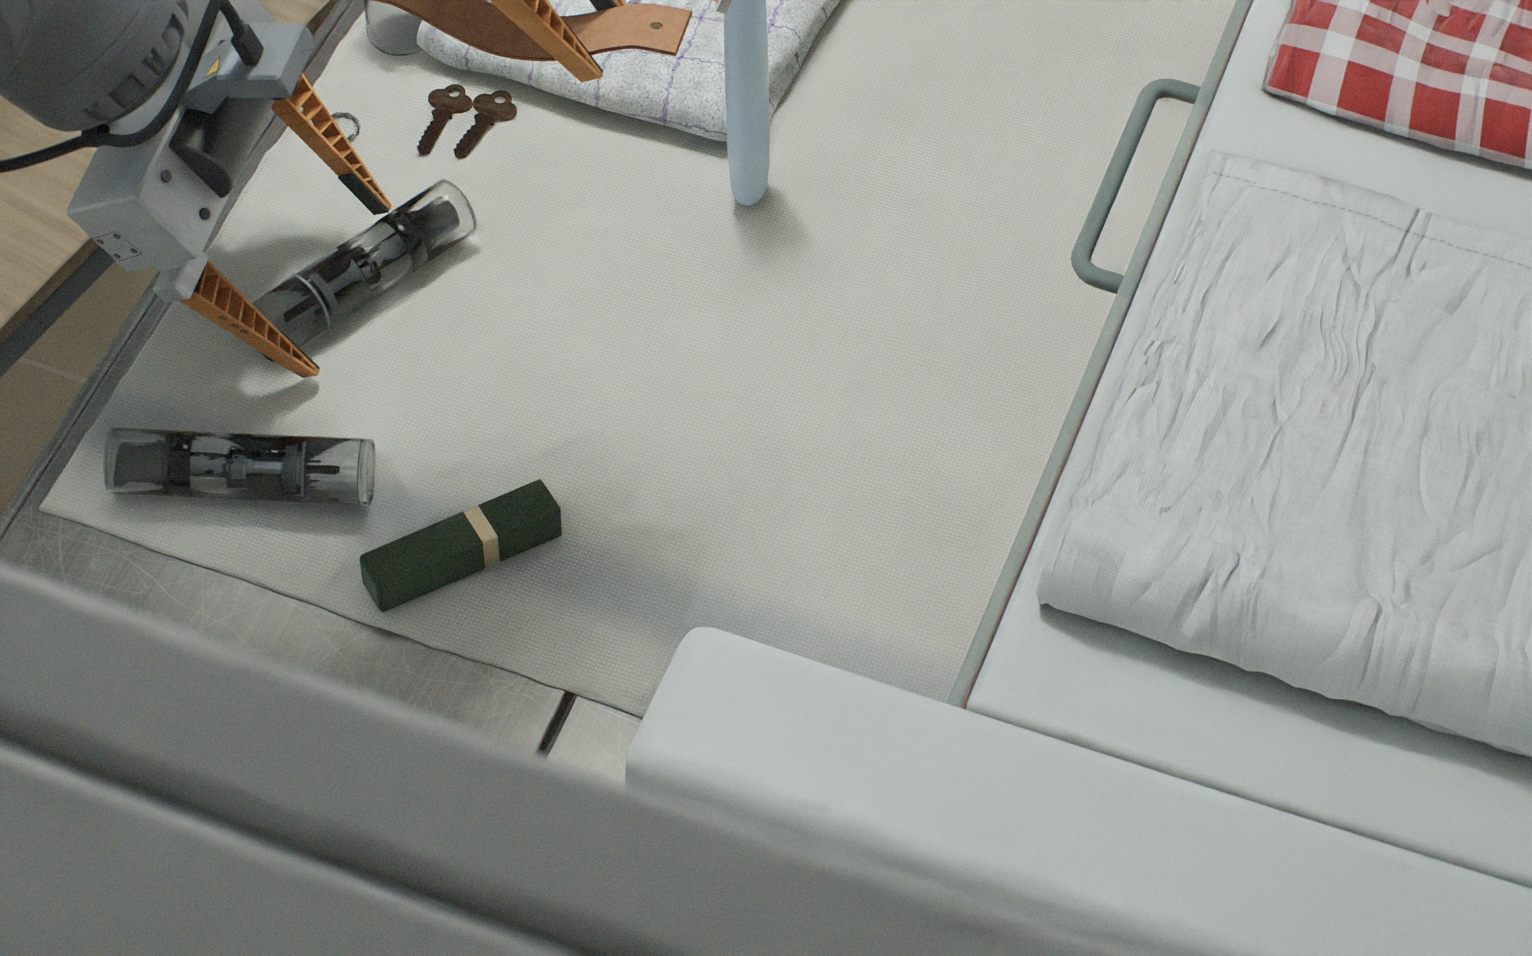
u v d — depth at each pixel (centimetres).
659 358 172.0
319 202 178.1
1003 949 35.0
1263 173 154.3
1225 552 137.7
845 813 132.2
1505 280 150.6
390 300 173.9
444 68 184.7
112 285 283.6
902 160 181.4
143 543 163.4
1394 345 148.1
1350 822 133.1
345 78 184.3
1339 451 144.0
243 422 168.5
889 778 133.2
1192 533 139.6
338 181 179.2
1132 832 131.9
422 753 36.3
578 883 35.4
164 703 36.6
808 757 133.7
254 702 36.7
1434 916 129.8
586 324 173.3
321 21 213.7
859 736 134.5
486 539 161.4
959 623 162.0
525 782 36.2
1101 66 186.8
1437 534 141.1
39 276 197.6
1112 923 129.7
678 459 167.8
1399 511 142.1
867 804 132.4
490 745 36.5
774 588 162.9
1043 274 176.5
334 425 168.6
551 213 178.2
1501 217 154.6
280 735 36.4
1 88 156.5
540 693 158.8
